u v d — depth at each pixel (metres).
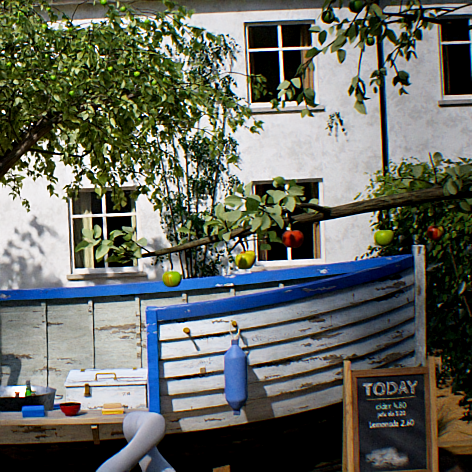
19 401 7.754
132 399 7.668
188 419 7.588
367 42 5.509
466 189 4.593
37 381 8.990
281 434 7.788
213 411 7.588
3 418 7.488
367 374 7.467
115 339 8.991
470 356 12.084
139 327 8.941
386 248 17.990
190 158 20.508
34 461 7.728
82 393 7.700
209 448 7.745
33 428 7.588
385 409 7.431
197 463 7.860
